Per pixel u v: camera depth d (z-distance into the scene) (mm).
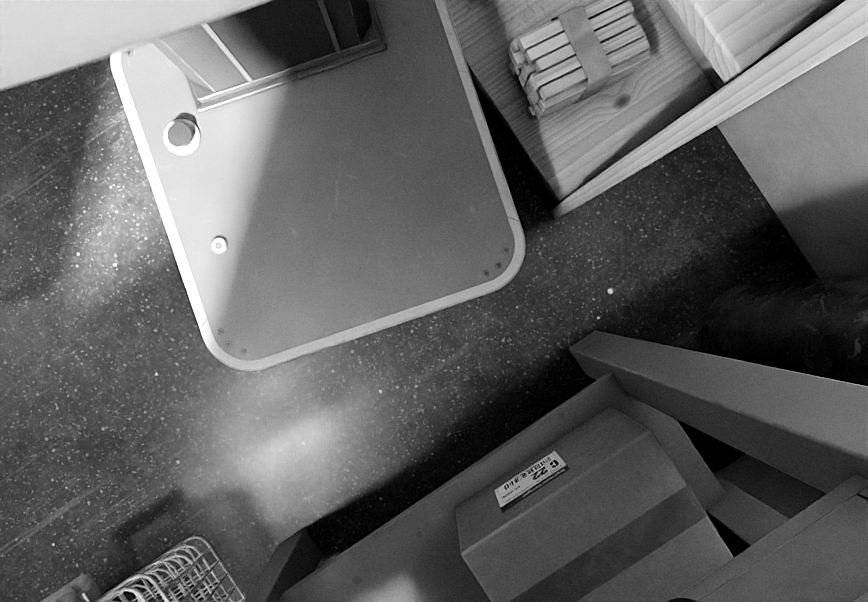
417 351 954
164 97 699
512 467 755
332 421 953
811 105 756
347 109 701
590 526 616
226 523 952
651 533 616
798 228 929
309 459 953
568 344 956
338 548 953
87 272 950
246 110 700
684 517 616
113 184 950
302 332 701
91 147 949
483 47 884
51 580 950
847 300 649
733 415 447
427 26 702
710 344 920
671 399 578
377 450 954
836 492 324
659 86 886
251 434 952
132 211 950
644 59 810
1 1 66
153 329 951
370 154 701
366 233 701
